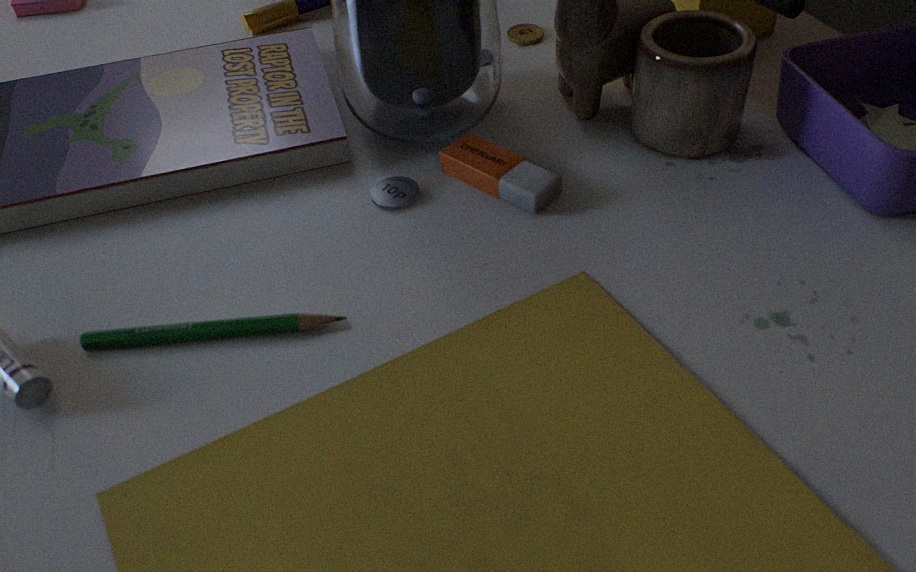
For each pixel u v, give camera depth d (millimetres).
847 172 379
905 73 435
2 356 322
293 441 303
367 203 405
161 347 342
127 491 291
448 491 284
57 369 336
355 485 288
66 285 373
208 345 341
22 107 459
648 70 396
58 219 407
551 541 268
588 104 437
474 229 386
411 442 300
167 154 417
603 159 420
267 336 343
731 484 279
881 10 1401
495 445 297
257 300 359
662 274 357
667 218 384
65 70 521
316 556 269
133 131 435
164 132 432
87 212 408
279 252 382
